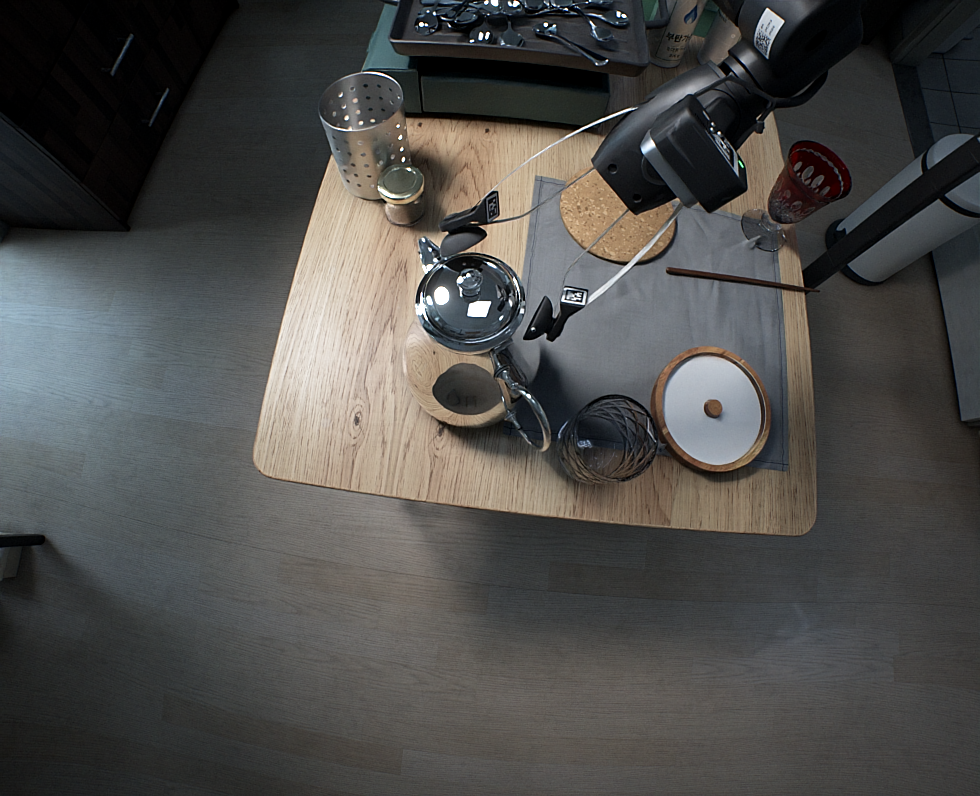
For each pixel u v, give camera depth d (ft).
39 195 3.971
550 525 4.003
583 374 1.847
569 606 3.840
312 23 5.473
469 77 1.906
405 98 2.023
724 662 3.731
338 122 1.844
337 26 5.455
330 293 1.906
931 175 1.824
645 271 1.968
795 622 3.819
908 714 3.609
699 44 2.382
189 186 4.763
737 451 1.739
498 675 3.684
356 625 3.749
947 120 5.474
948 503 4.120
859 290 4.696
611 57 1.784
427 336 1.274
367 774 3.426
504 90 1.945
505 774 3.466
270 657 3.645
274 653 3.655
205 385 4.208
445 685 3.650
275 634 3.697
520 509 1.720
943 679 3.691
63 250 4.544
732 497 1.748
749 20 0.686
